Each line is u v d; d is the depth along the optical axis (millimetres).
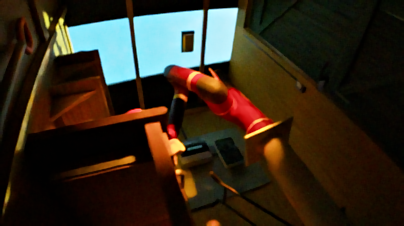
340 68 1117
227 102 1159
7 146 479
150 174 724
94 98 1047
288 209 1641
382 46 889
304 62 1377
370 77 982
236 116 1189
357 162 1140
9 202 397
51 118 865
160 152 616
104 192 697
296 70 1415
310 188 813
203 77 1141
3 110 396
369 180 1080
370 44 942
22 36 619
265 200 1686
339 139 1235
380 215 1033
